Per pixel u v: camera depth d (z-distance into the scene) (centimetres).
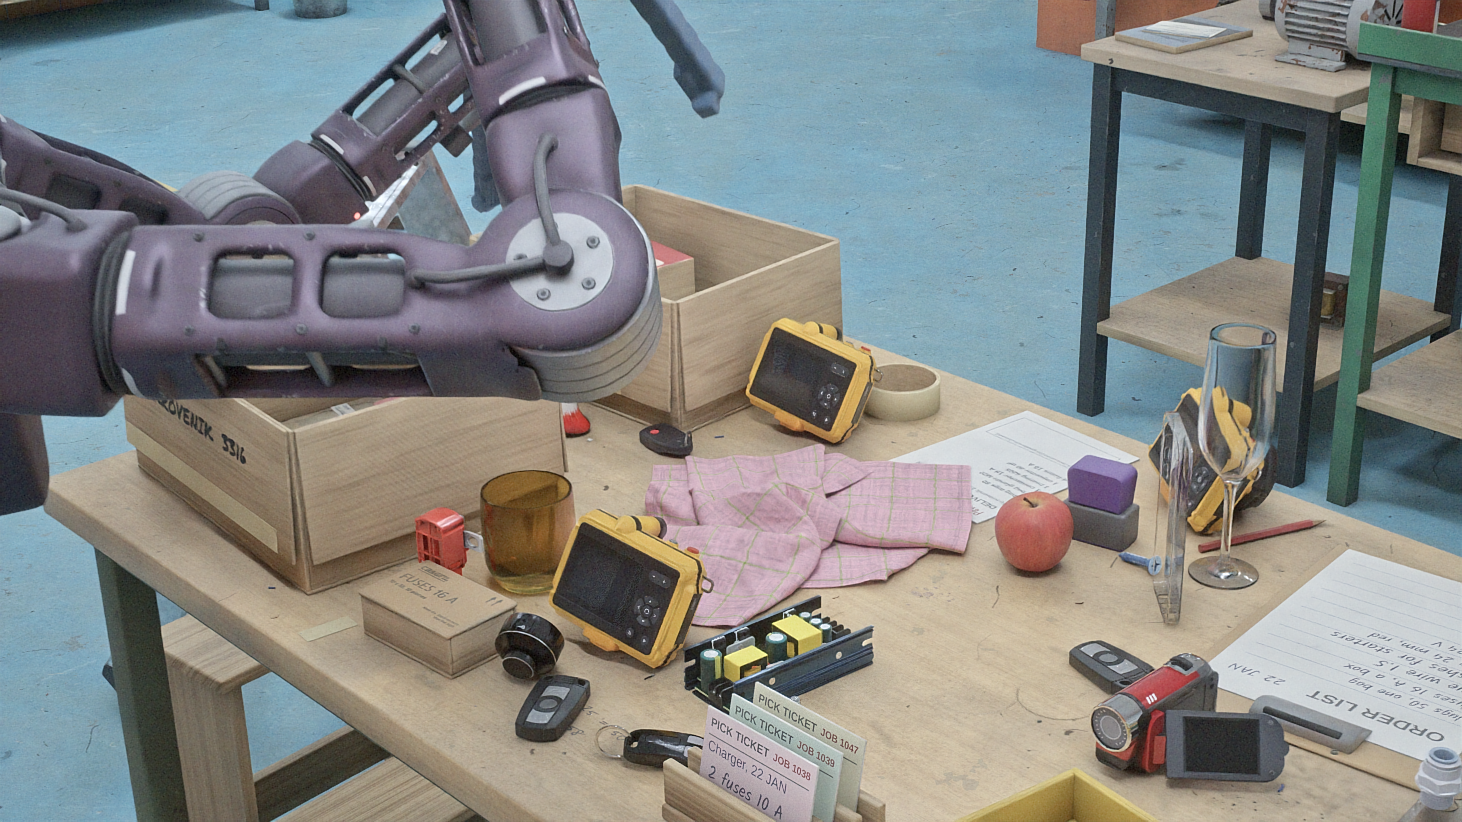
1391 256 495.7
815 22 730.9
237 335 105.2
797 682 158.0
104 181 156.9
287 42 719.8
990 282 485.0
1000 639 165.7
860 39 706.5
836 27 723.3
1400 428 404.9
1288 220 521.7
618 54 694.2
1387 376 372.3
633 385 203.8
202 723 253.7
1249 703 155.4
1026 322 461.0
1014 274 489.7
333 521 173.1
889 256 503.2
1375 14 358.3
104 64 696.3
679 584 159.5
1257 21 400.2
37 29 746.2
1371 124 347.8
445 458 178.5
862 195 547.8
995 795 145.8
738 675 156.7
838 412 198.3
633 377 110.7
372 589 167.0
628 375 109.9
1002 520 173.8
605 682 160.9
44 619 345.9
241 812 254.2
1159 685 147.3
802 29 721.6
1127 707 144.8
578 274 105.2
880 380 198.6
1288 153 574.5
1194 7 640.8
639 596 161.2
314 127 619.5
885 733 153.4
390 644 166.3
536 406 183.1
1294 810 143.4
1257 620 166.8
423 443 176.7
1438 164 345.2
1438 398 362.8
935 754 150.7
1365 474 386.3
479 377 107.8
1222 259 496.2
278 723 314.6
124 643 200.7
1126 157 574.2
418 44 174.8
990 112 619.2
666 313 197.8
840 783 139.0
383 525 176.3
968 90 642.7
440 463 178.3
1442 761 139.0
